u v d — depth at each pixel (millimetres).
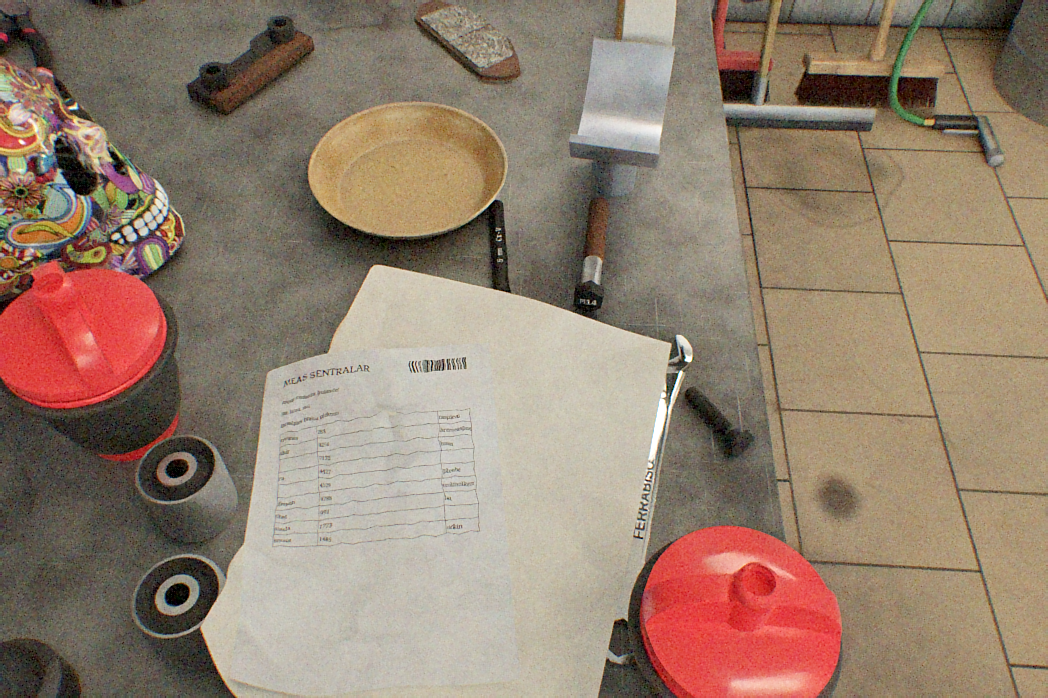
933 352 1724
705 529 416
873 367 1700
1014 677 1357
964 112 2161
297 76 771
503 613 487
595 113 672
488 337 569
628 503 522
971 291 1818
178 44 795
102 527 516
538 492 525
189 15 821
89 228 559
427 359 557
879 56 2077
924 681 1350
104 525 517
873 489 1543
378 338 569
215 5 832
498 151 684
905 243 1897
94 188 561
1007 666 1367
